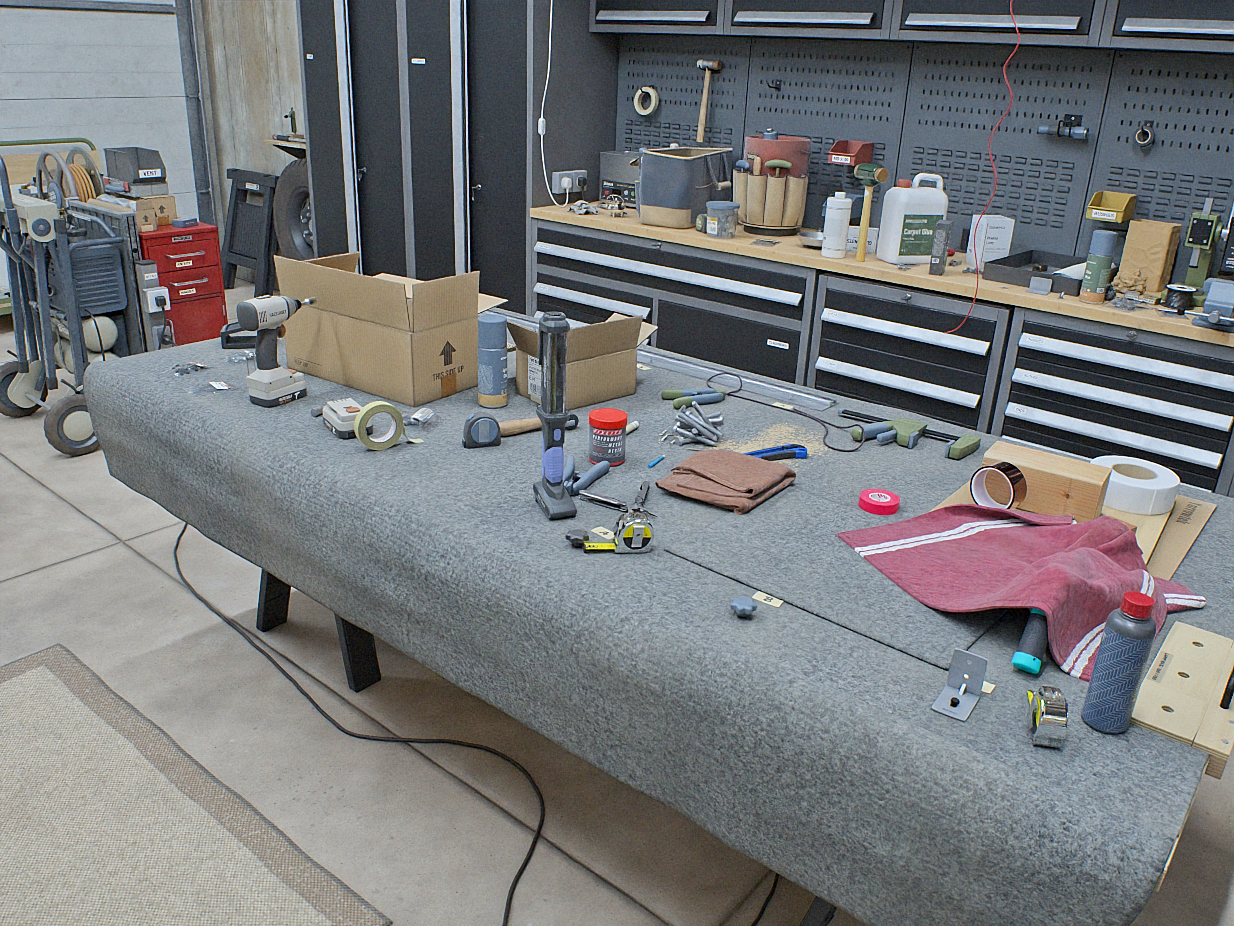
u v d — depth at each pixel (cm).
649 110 408.7
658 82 407.7
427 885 194.1
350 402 205.4
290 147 586.6
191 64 626.1
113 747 226.9
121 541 321.8
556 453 167.6
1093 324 274.2
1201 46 265.7
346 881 194.1
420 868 198.1
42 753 223.7
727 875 199.6
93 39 577.3
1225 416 257.9
